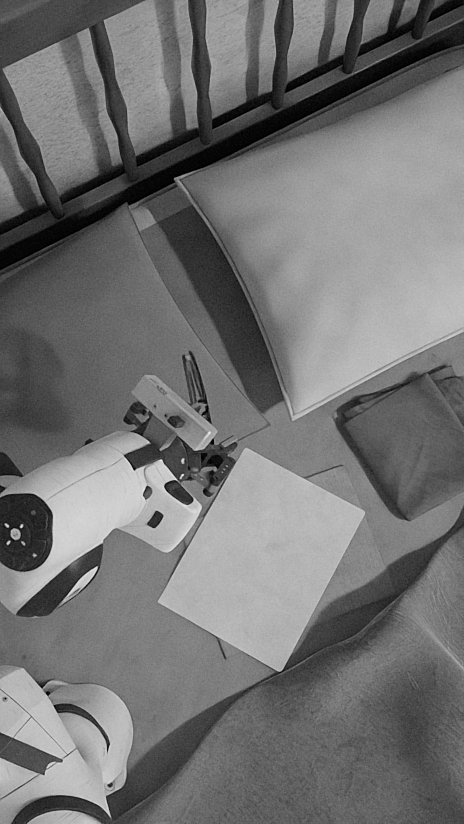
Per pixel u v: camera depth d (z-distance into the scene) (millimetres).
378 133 1316
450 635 1272
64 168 1434
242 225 1311
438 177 1301
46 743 903
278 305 1288
